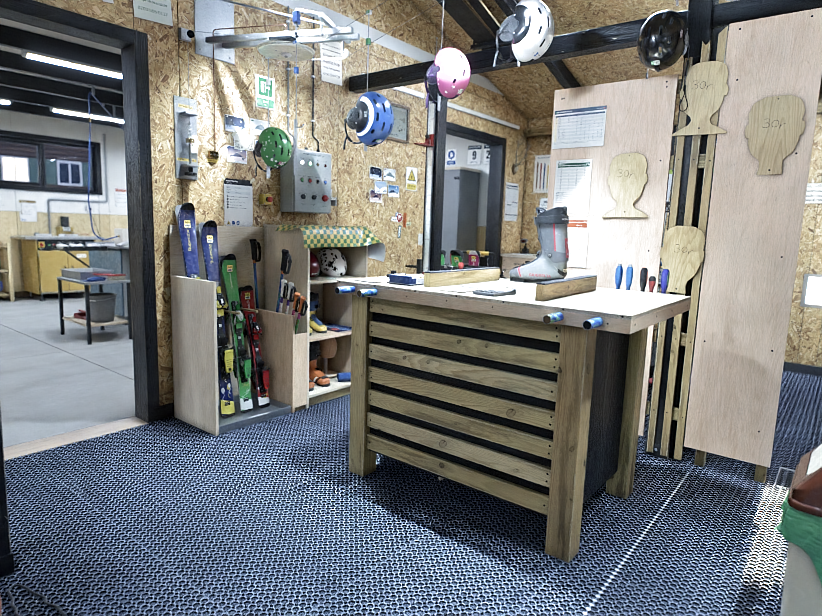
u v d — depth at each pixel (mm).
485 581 1895
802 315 4925
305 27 3805
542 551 2085
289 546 2062
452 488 2554
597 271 3092
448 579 1900
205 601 1751
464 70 2710
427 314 2328
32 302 7528
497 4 4240
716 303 2736
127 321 5429
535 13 2555
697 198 2784
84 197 8462
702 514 2391
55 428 3113
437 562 1994
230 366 3315
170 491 2449
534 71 5320
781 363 2589
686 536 2215
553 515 2026
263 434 3132
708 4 2644
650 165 2869
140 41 2968
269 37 3105
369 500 2423
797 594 1554
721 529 2273
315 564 1959
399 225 4819
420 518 2289
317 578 1873
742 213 2632
